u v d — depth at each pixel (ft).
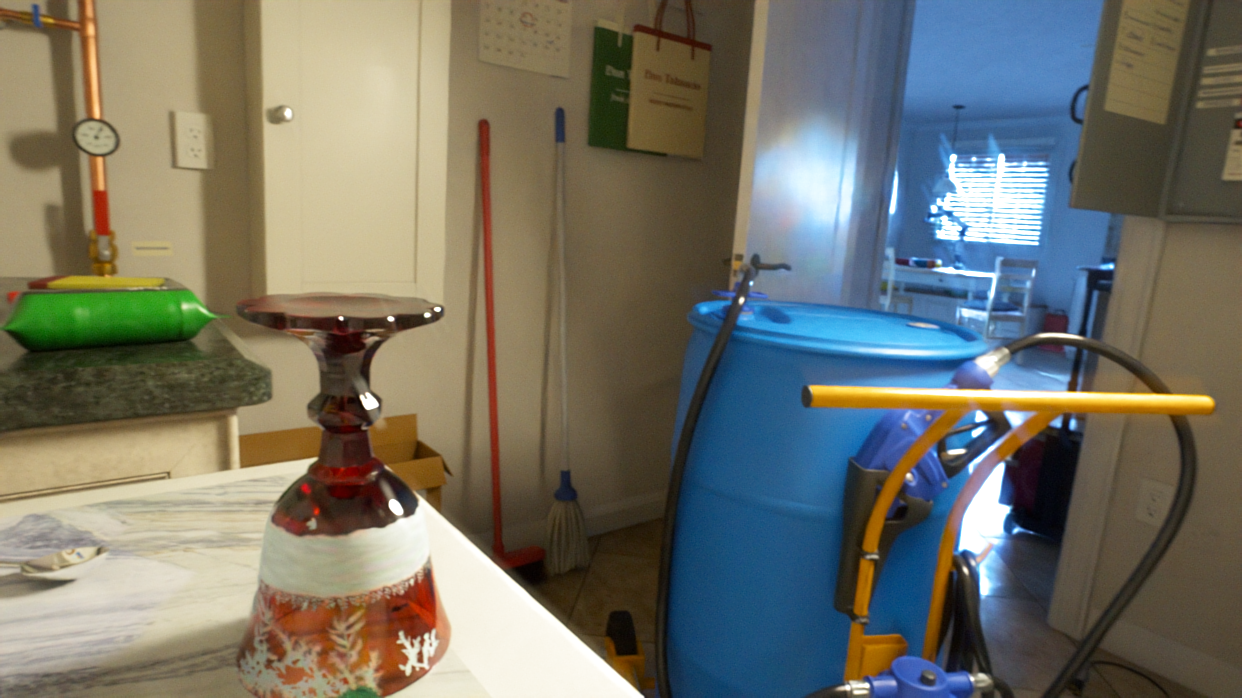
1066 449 7.920
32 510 1.434
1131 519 5.961
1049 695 3.269
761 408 3.454
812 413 3.341
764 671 3.582
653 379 7.930
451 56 5.843
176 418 1.947
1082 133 4.721
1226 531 5.462
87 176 4.504
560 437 7.269
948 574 3.214
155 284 3.364
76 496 1.512
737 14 7.721
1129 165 5.033
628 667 4.789
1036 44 15.636
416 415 6.083
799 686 3.535
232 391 1.992
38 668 0.957
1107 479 6.015
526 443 7.020
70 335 1.962
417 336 6.108
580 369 7.271
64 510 1.423
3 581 1.158
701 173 7.817
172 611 1.109
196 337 2.301
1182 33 5.035
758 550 3.520
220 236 5.034
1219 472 5.474
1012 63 17.417
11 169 4.273
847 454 3.326
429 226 5.422
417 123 5.244
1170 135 5.216
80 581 1.174
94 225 4.398
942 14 14.035
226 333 2.466
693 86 7.164
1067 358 22.530
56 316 1.928
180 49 4.687
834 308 4.785
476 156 6.144
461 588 1.261
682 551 3.925
